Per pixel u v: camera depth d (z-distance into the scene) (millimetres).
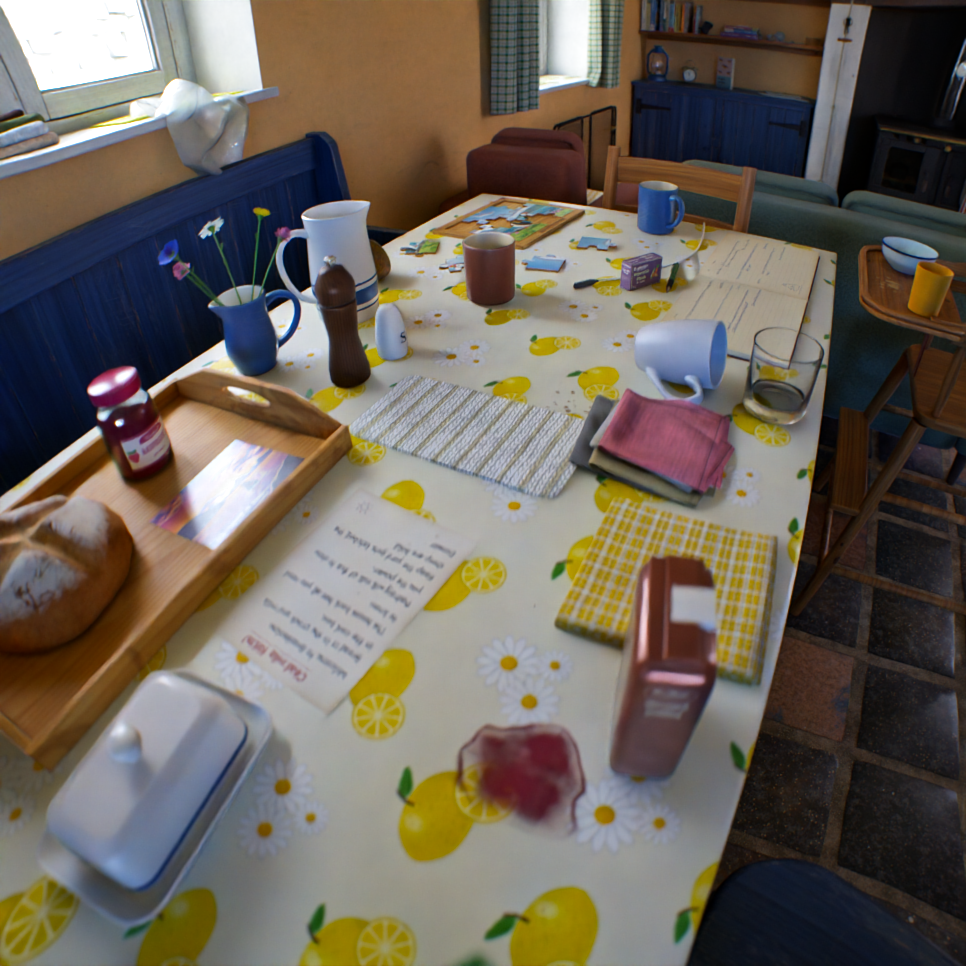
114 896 317
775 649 469
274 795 386
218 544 565
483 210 1342
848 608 1381
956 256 1322
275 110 1360
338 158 1492
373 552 568
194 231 1255
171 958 299
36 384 1014
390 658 478
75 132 1109
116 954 300
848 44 2711
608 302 967
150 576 534
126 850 303
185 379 753
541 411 728
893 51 2918
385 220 1891
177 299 1272
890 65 2966
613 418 674
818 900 547
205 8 1226
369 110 1656
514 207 1370
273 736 422
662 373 753
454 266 1089
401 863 351
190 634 493
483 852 357
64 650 464
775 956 511
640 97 3546
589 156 2888
